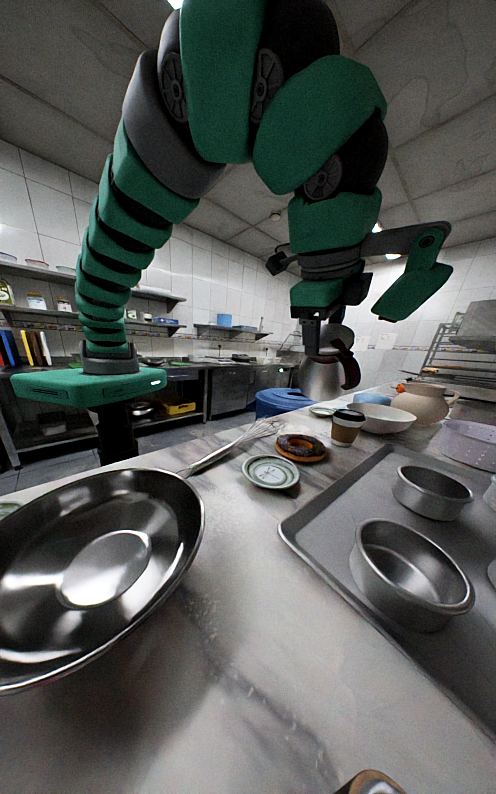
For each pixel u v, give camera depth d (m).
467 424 0.494
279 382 3.028
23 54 0.899
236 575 0.199
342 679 0.139
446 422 0.492
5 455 1.535
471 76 0.895
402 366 2.816
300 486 0.332
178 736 0.116
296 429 0.565
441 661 0.148
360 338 3.131
